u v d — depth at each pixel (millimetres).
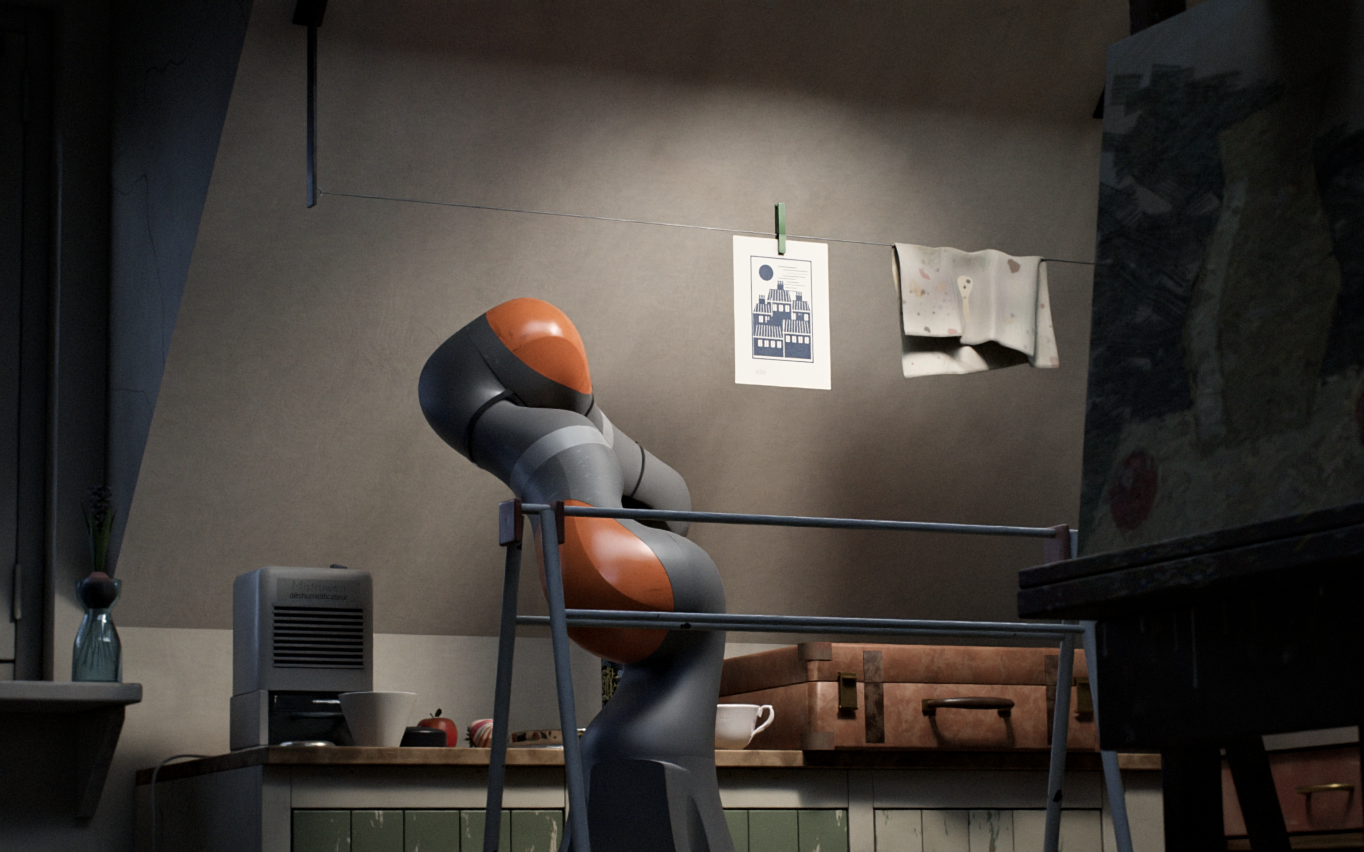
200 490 4502
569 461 3910
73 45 4694
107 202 4679
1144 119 2121
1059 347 4934
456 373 4038
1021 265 4547
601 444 3953
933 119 4598
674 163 4478
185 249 4309
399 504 4643
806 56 4456
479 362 4032
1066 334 4924
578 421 3968
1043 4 4553
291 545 4615
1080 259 4848
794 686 4420
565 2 4267
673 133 4449
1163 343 2052
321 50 4175
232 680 4651
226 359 4393
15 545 4588
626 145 4432
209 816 4230
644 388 4685
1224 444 1970
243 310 4358
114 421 4577
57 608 4549
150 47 4521
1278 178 1968
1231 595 2004
